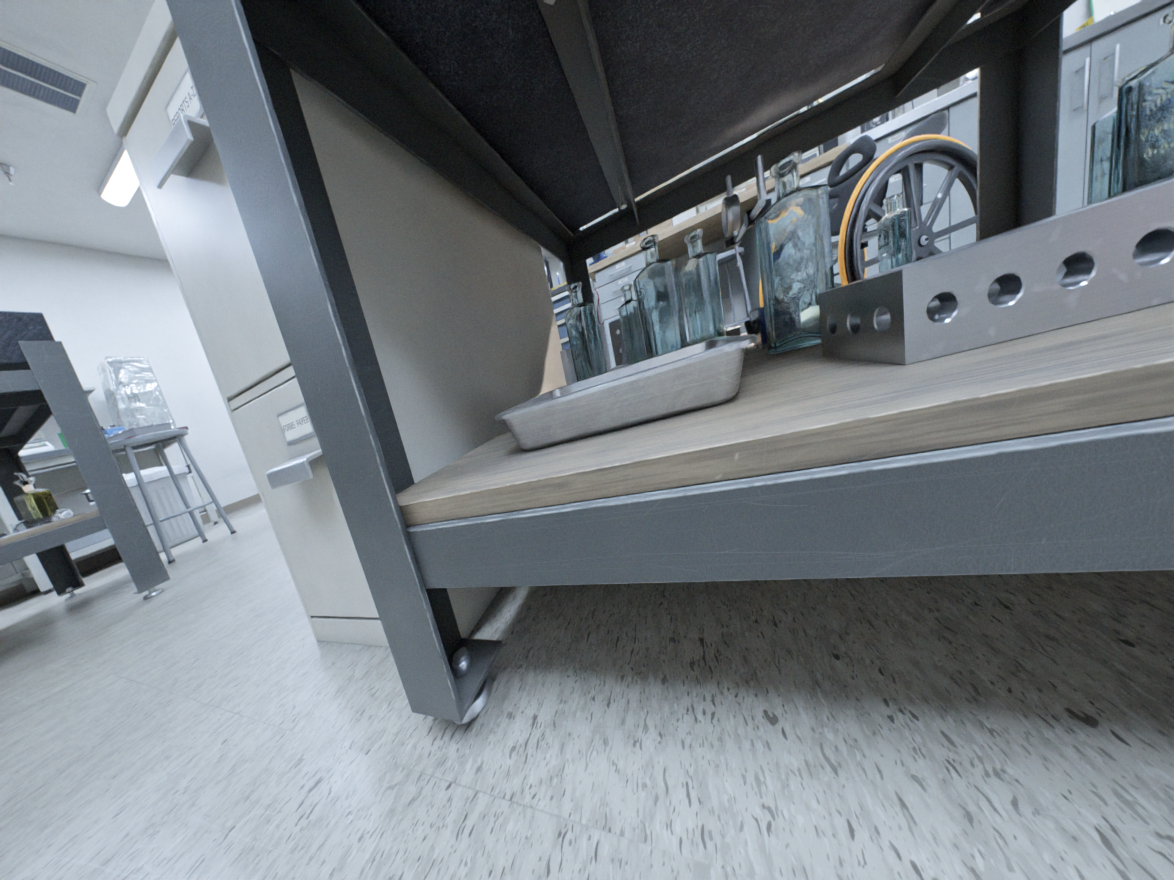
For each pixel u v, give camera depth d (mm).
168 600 1036
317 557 464
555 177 712
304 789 296
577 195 817
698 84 581
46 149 1991
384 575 265
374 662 431
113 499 1092
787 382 231
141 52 350
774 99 699
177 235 408
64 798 379
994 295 181
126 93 376
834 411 152
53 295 2589
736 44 523
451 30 371
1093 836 151
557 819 219
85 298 2731
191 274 417
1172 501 105
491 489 219
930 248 1019
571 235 974
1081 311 155
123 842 303
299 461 375
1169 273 144
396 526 245
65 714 562
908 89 702
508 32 393
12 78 1649
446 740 296
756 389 241
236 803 304
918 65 642
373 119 347
